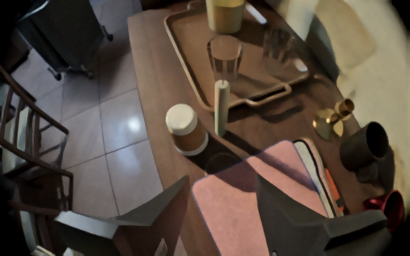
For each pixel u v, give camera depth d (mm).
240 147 383
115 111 1368
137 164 1206
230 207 332
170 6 583
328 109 399
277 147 373
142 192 1133
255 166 361
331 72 440
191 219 331
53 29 925
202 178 358
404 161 250
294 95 424
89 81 1508
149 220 70
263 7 565
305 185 339
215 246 309
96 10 2030
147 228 64
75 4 1014
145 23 551
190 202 344
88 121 1347
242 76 444
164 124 408
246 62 460
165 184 359
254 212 326
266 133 391
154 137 398
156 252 69
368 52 290
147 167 1197
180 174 366
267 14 548
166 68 468
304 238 53
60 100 1454
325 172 322
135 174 1180
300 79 416
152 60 482
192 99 429
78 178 1169
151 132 403
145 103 431
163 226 78
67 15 981
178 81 450
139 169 1192
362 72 331
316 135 384
